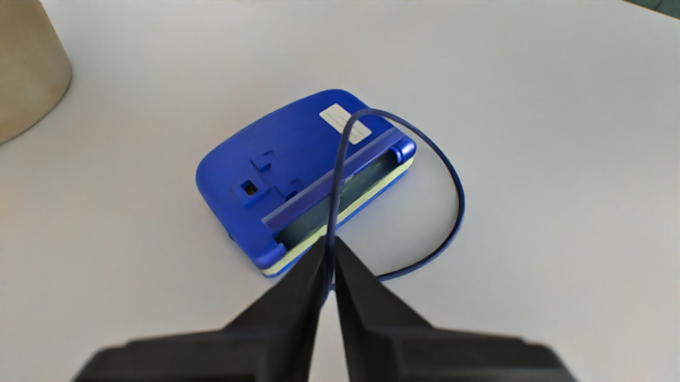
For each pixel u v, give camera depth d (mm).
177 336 52
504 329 154
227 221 154
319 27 301
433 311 160
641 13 305
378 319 72
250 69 268
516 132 224
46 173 211
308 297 84
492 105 239
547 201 193
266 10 319
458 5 318
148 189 203
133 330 157
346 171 151
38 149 222
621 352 148
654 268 170
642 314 157
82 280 171
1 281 171
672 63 263
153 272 173
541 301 161
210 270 173
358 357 78
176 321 159
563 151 214
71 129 233
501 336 50
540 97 243
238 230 150
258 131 184
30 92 220
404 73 262
